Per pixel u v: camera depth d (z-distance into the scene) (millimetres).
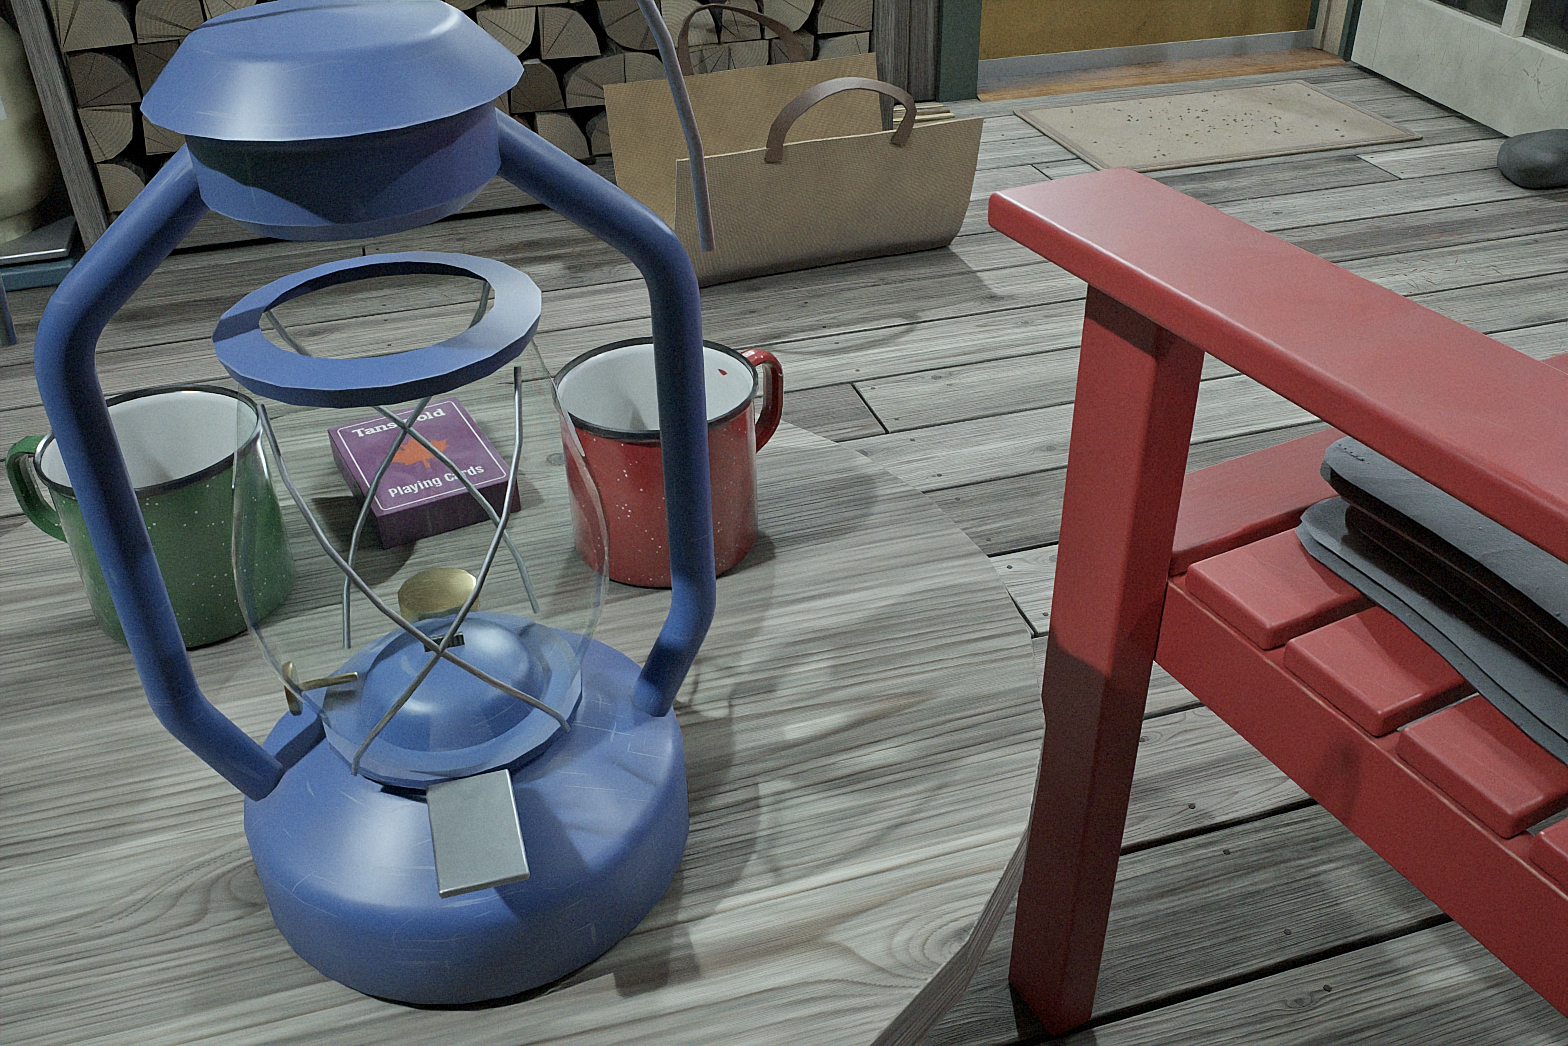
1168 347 696
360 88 291
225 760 407
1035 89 2961
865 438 1732
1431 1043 990
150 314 2075
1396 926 1080
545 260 2223
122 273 325
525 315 353
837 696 524
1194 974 1045
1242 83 3013
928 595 576
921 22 2830
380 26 306
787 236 2075
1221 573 769
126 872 453
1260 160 2588
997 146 2669
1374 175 2514
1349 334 563
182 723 396
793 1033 399
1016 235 693
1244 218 2340
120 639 550
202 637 549
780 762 494
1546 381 527
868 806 475
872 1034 399
